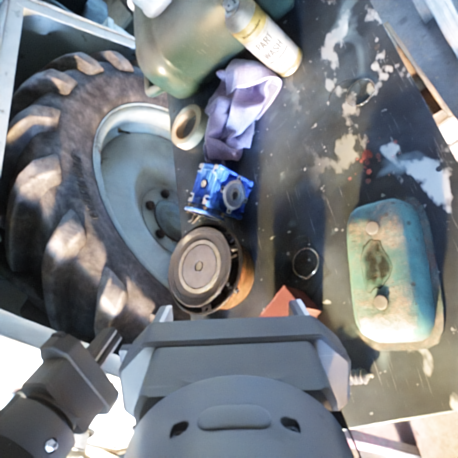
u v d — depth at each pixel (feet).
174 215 4.319
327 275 2.045
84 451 3.137
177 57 2.829
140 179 4.159
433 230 1.744
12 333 2.111
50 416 1.352
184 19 2.667
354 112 2.194
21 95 3.210
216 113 2.732
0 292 3.609
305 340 0.656
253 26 2.294
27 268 2.851
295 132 2.456
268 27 2.351
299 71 2.572
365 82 2.196
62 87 3.320
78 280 2.735
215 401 0.426
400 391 1.667
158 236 4.091
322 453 0.382
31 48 3.992
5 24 3.158
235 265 2.208
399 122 1.991
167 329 0.703
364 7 2.340
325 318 1.990
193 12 2.621
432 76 4.828
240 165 2.726
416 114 1.940
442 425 3.827
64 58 3.623
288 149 2.459
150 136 4.573
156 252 3.730
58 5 7.534
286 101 2.581
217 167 2.379
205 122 3.098
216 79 3.196
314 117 2.382
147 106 4.337
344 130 2.208
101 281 2.731
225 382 0.456
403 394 1.656
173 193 4.648
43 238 2.759
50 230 2.742
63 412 1.422
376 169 2.011
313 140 2.341
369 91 2.162
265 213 2.452
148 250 3.673
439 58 4.826
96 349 1.666
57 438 1.341
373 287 1.700
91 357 1.583
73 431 1.522
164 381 0.568
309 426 0.412
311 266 2.125
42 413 1.346
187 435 0.388
